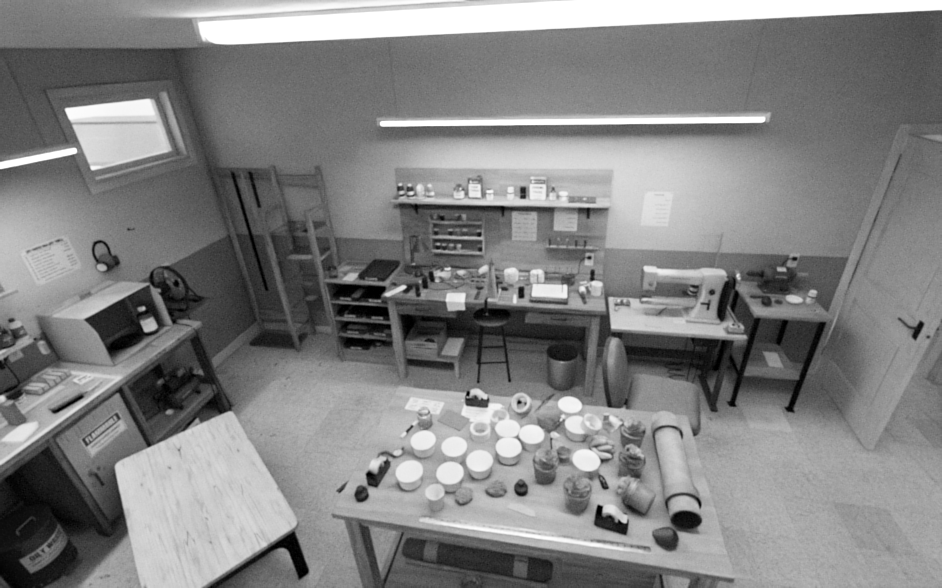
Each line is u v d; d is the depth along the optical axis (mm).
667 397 2841
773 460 3197
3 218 2690
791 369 3582
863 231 3383
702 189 3471
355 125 3749
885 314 3149
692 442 2207
